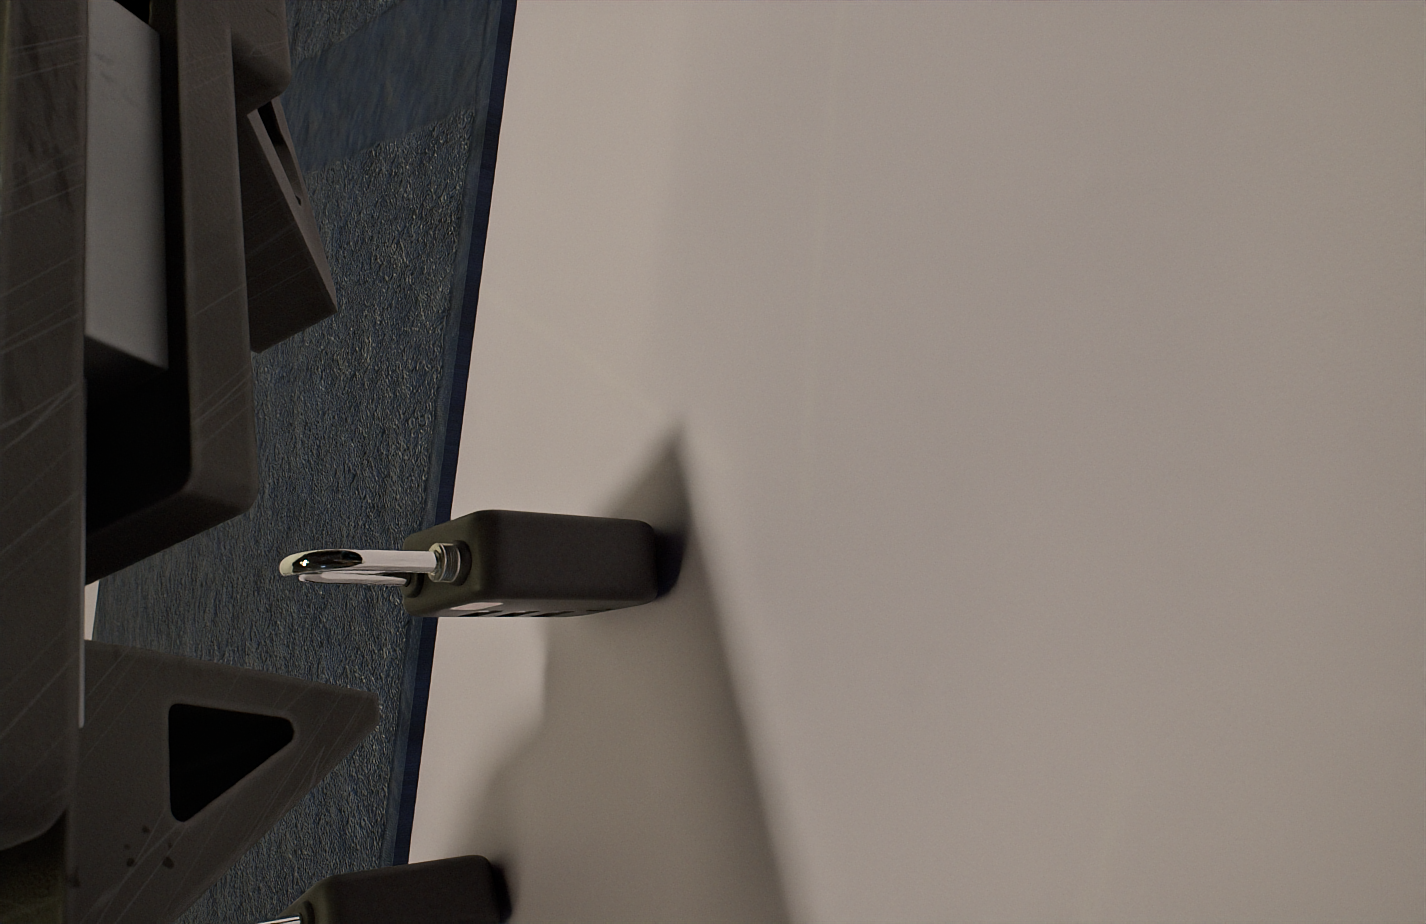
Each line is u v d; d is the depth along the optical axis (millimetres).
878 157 172
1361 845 112
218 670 117
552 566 183
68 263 85
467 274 265
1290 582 120
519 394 248
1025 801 141
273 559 345
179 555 423
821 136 182
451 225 274
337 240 331
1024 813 141
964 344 156
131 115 102
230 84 114
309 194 354
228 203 106
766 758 177
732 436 192
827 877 165
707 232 203
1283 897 117
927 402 160
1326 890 114
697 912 186
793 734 173
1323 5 123
